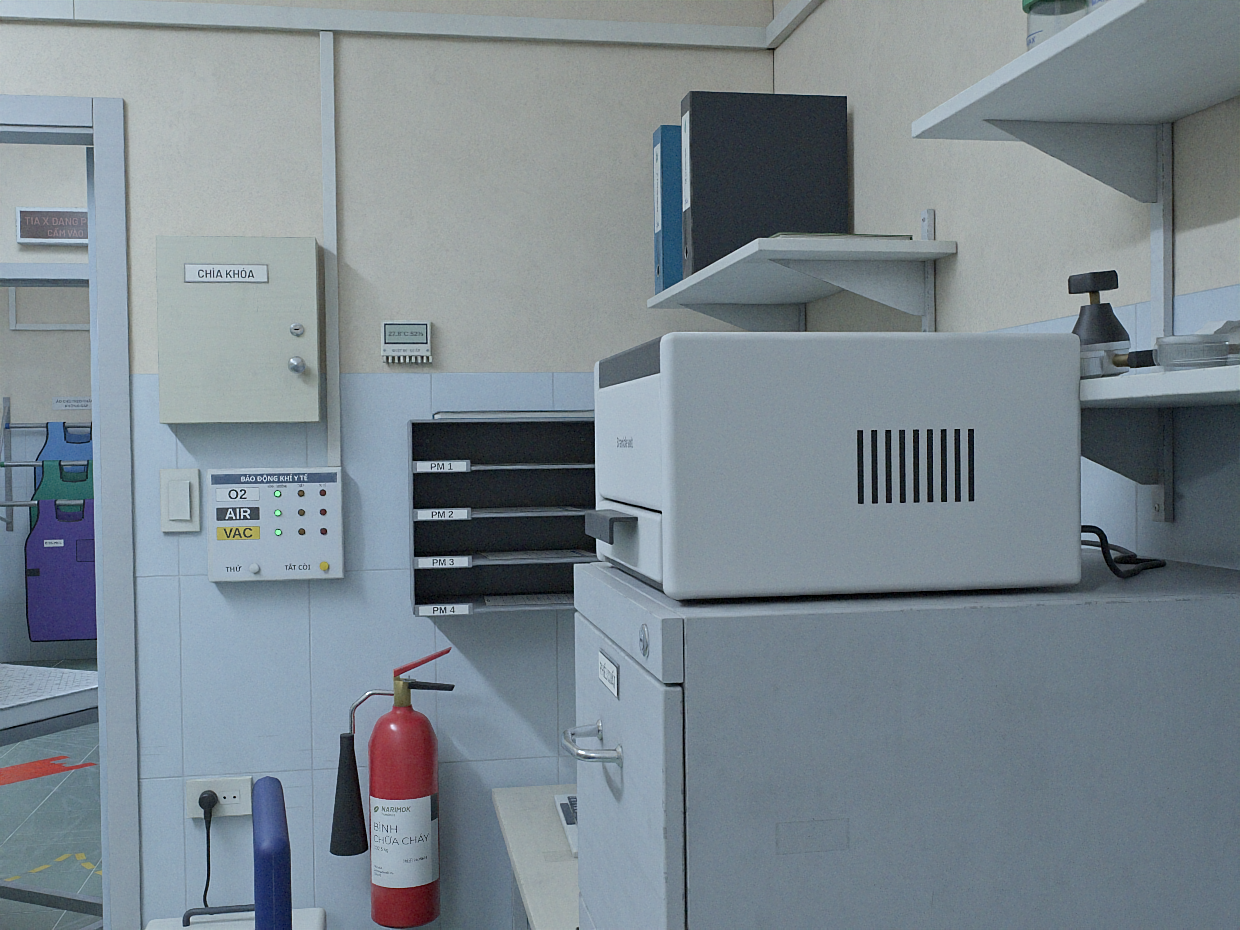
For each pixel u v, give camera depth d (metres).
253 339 2.535
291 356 2.548
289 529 2.587
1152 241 1.406
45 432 9.045
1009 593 1.115
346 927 2.667
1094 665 1.053
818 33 2.501
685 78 2.755
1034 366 1.092
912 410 1.074
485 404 2.694
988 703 1.038
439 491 2.678
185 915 2.505
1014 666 1.041
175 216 2.583
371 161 2.646
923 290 1.997
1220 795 1.074
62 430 8.945
